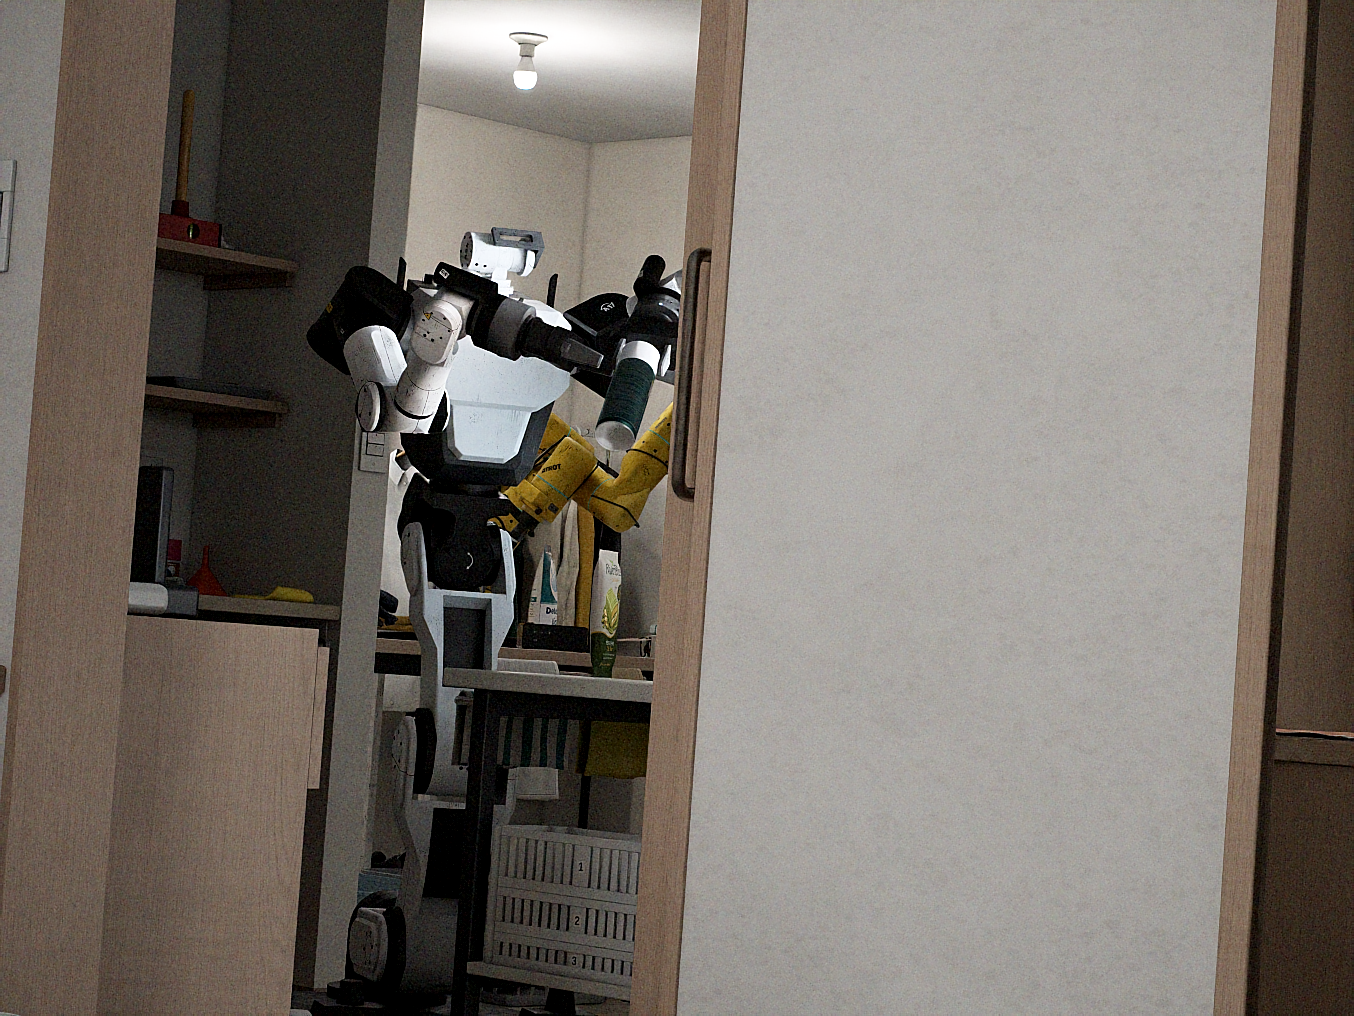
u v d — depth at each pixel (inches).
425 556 214.57
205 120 280.62
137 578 149.75
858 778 99.94
